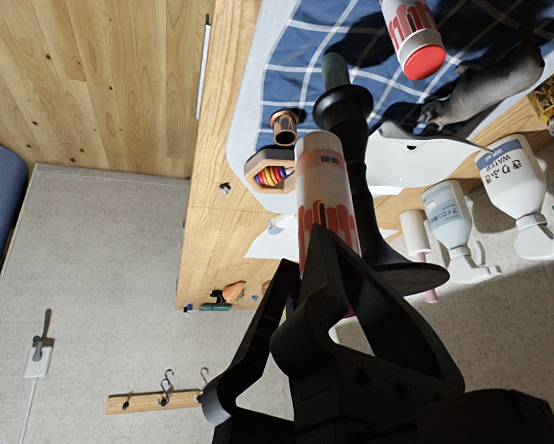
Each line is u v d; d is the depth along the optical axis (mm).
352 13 301
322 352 75
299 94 385
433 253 798
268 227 811
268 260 1052
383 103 406
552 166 556
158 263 1818
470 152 422
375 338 109
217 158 543
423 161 467
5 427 1345
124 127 1635
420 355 95
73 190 1851
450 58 351
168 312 1723
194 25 1182
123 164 1913
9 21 1131
